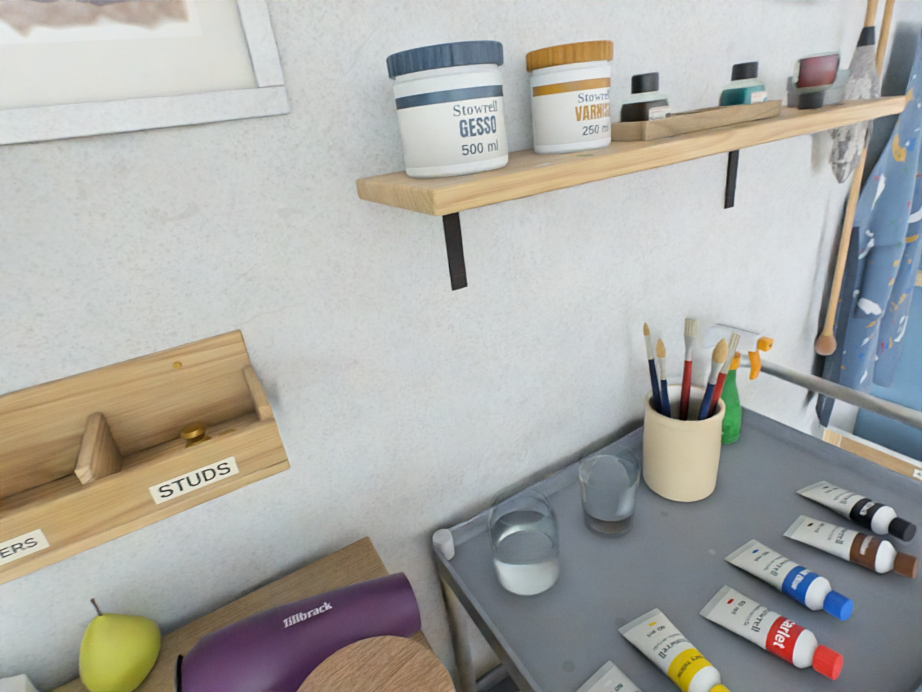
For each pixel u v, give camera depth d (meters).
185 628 0.515
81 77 0.369
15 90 0.354
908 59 0.948
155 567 0.510
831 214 0.972
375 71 0.477
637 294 0.755
